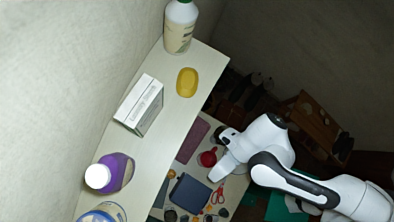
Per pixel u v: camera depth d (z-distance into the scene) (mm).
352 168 1650
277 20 773
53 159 255
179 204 850
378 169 1351
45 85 150
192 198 854
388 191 420
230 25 983
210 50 404
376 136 1251
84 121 298
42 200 271
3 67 84
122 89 383
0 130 119
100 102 317
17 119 136
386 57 574
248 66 1406
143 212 504
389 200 377
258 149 533
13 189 180
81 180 428
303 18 669
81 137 320
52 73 148
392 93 754
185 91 408
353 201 402
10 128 132
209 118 892
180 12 237
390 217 388
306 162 2007
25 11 68
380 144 1301
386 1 330
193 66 412
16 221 209
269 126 455
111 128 422
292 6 624
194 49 396
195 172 962
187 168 948
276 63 1194
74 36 139
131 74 376
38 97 150
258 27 902
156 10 255
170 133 458
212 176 622
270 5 682
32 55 105
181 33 295
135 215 502
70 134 272
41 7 77
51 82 156
